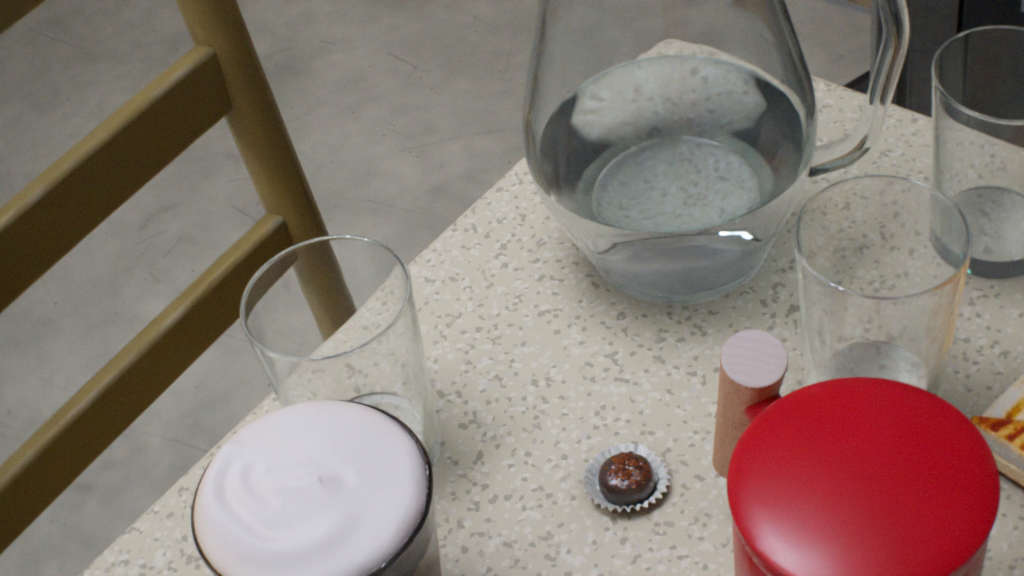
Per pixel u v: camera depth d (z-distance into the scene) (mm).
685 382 642
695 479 604
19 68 2275
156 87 820
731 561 573
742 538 447
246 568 476
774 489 449
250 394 1692
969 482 440
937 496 437
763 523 442
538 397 649
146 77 2193
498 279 705
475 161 1929
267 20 2251
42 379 1761
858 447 454
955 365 625
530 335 676
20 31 2358
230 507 490
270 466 495
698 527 587
